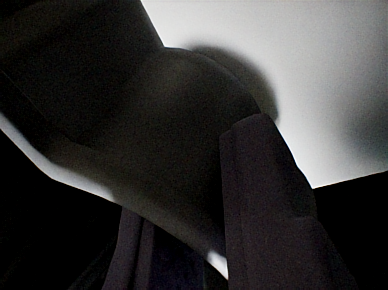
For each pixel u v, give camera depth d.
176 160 0.084
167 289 0.068
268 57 0.325
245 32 0.312
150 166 0.079
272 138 0.078
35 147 0.067
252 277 0.053
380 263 1.742
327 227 1.391
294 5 0.276
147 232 0.075
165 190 0.070
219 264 0.072
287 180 0.070
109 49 0.099
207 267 0.245
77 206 0.169
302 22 0.285
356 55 0.291
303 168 0.438
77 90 0.085
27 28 0.086
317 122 0.367
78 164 0.068
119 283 0.067
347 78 0.312
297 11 0.279
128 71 0.103
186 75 0.111
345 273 0.056
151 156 0.081
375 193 1.663
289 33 0.297
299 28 0.290
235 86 0.121
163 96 0.099
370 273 1.446
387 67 0.289
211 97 0.108
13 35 0.083
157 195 0.069
